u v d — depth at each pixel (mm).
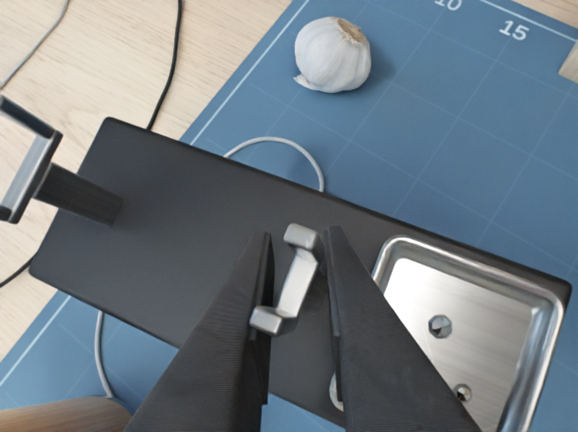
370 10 315
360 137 285
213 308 87
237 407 65
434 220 262
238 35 325
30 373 265
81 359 264
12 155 319
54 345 268
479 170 268
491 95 282
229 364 72
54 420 185
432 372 66
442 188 268
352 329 77
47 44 347
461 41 297
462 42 297
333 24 259
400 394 63
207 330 81
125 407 243
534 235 252
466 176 268
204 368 72
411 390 64
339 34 255
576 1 298
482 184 265
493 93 283
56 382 261
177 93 316
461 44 297
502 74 286
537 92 279
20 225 300
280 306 95
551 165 263
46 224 297
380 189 272
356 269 95
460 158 272
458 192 266
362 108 291
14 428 162
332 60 256
